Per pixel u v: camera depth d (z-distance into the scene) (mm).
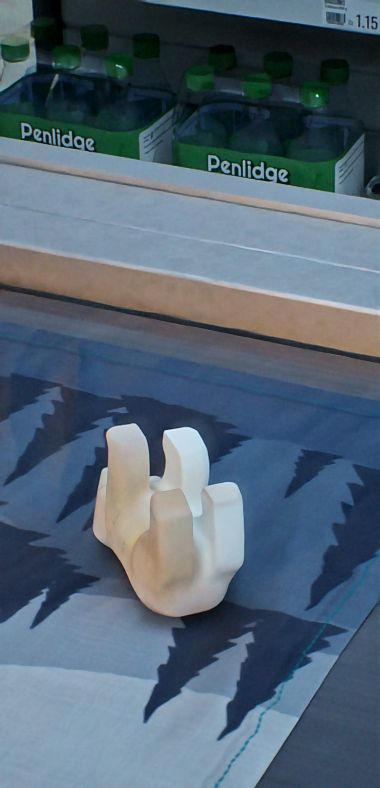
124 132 2471
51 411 802
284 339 851
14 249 882
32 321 861
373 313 829
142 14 2674
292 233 884
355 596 702
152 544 670
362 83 2599
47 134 2511
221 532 673
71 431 790
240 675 669
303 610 696
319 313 839
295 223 892
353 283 847
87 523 740
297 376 822
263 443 781
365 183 2661
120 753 638
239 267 860
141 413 800
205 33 2651
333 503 748
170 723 650
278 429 789
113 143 2478
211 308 858
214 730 647
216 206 907
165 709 655
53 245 879
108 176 929
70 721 651
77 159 941
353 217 891
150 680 667
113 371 826
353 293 840
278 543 728
